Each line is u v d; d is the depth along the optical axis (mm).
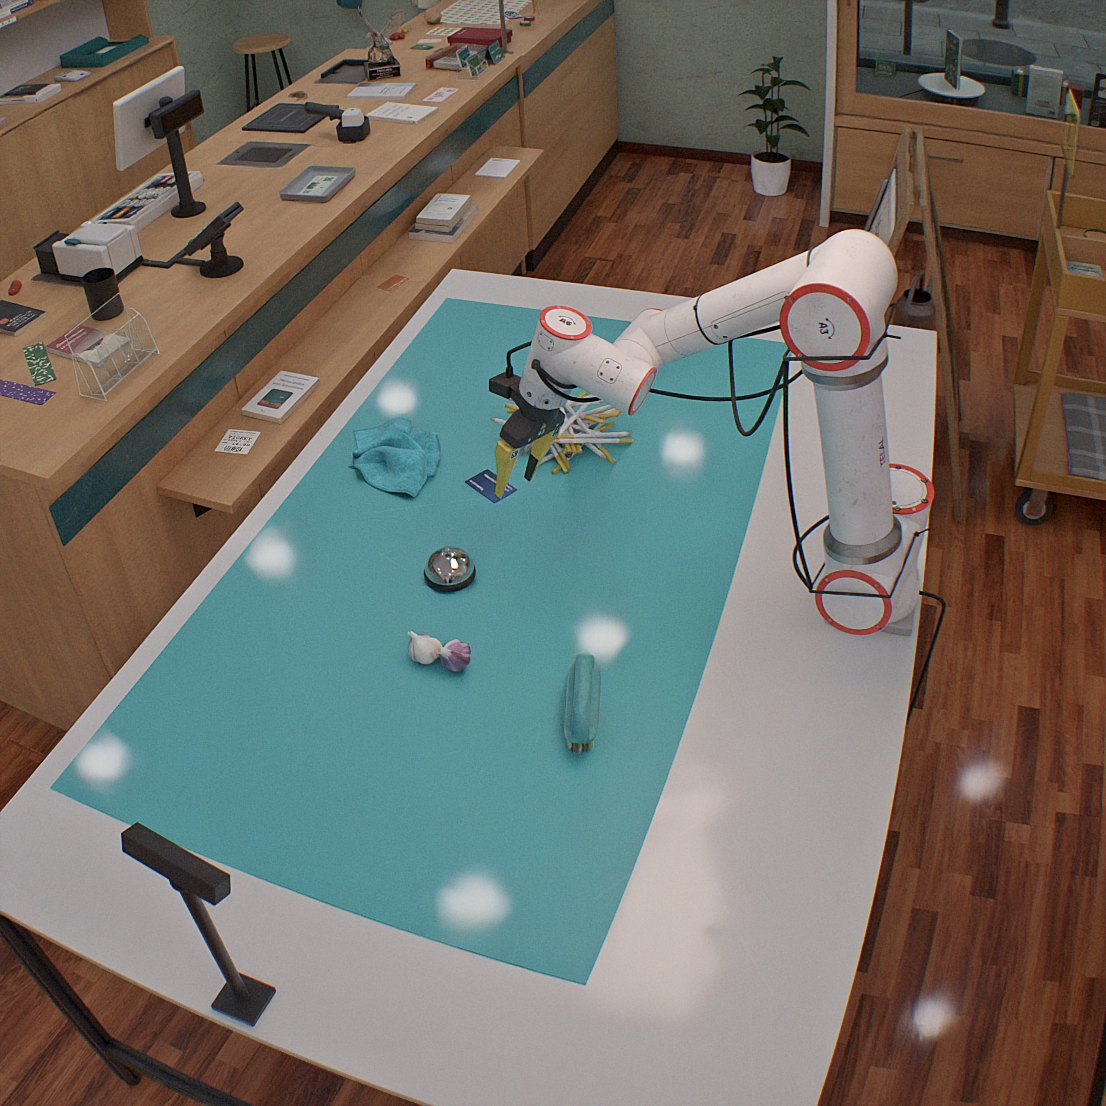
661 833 1295
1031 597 2481
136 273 2727
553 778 1403
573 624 1646
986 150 3854
